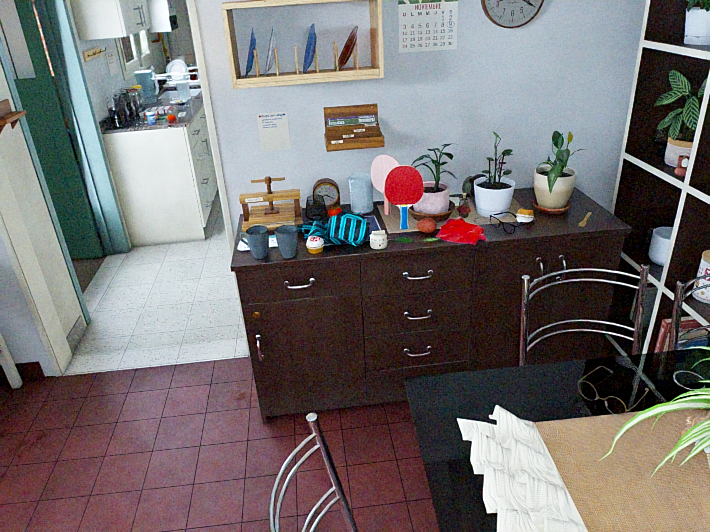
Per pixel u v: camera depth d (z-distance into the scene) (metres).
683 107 2.275
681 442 1.009
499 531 1.016
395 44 2.174
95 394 2.585
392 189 2.082
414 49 2.189
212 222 4.393
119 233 3.891
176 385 2.617
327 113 2.266
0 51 2.426
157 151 3.760
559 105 2.367
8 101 2.461
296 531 1.884
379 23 1.926
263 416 2.338
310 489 2.040
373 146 2.227
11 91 2.500
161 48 5.588
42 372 2.700
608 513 1.043
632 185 2.423
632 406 1.253
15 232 2.412
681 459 1.146
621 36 2.254
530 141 2.430
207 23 2.060
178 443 2.280
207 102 2.186
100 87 3.712
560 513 1.049
